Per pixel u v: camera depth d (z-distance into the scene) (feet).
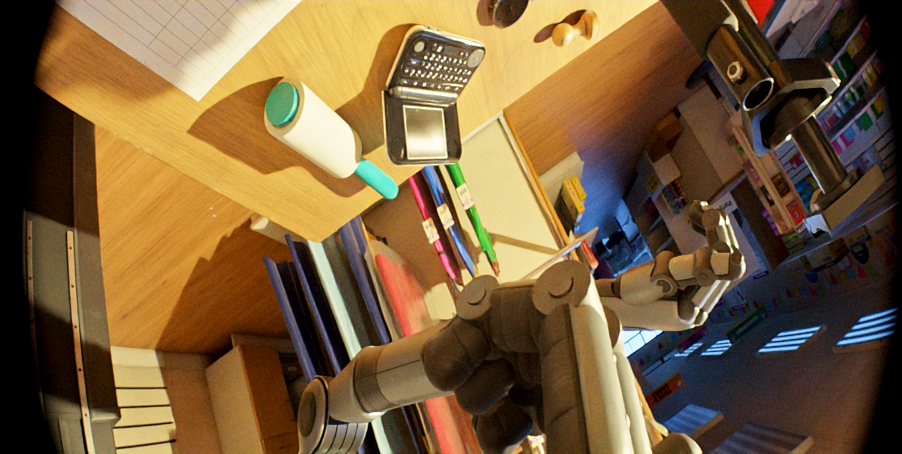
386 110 1.384
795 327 19.491
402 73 1.340
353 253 5.616
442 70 1.429
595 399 0.255
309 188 1.645
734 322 29.947
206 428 8.781
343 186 1.760
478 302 0.381
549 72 1.912
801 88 0.859
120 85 0.897
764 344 20.922
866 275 15.180
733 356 23.175
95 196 2.191
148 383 7.687
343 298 5.785
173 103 1.026
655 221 18.424
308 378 5.514
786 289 22.000
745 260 15.860
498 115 7.771
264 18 0.994
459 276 6.246
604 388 0.262
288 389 11.949
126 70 0.880
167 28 0.868
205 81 1.031
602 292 1.233
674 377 21.891
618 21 1.868
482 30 1.459
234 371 9.261
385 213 7.957
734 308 29.239
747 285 26.274
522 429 0.434
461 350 0.369
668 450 0.416
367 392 1.652
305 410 1.866
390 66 1.364
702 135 13.498
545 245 7.117
